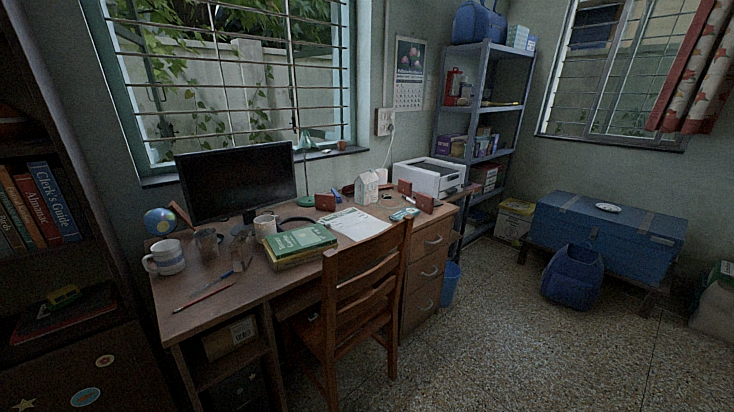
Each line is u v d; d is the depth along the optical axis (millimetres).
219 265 928
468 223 2622
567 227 1896
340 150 1694
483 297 1873
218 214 1046
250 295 794
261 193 1145
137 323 934
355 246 815
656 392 1289
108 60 996
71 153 750
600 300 1855
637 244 1637
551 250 1997
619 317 1716
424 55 1831
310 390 1285
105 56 988
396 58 1683
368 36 1537
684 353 1483
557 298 1765
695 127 1603
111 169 994
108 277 1068
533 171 2467
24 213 721
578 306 1723
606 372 1379
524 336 1578
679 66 1603
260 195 1145
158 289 815
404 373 1366
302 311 1156
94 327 880
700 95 1559
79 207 790
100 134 947
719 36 1546
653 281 1623
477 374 1364
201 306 753
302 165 1498
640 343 1540
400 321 1436
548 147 2330
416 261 1352
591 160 2131
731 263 1696
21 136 773
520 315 1725
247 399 1017
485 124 2590
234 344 896
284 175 1196
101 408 952
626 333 1603
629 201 2021
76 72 868
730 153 1623
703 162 1710
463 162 2005
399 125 1894
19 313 932
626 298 1875
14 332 837
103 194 1001
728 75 1554
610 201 2105
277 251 904
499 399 1254
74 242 794
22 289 923
